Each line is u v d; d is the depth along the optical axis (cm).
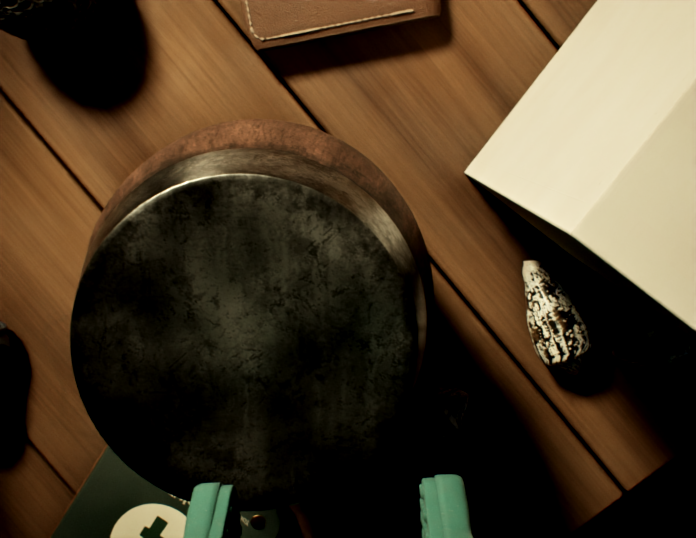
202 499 22.3
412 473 45.4
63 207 45.1
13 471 46.9
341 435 27.5
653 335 41.1
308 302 26.8
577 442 44.6
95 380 27.3
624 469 44.6
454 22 42.6
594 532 142.6
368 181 29.7
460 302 44.2
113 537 45.2
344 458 27.7
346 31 41.4
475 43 42.7
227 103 43.8
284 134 30.2
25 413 46.5
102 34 43.9
